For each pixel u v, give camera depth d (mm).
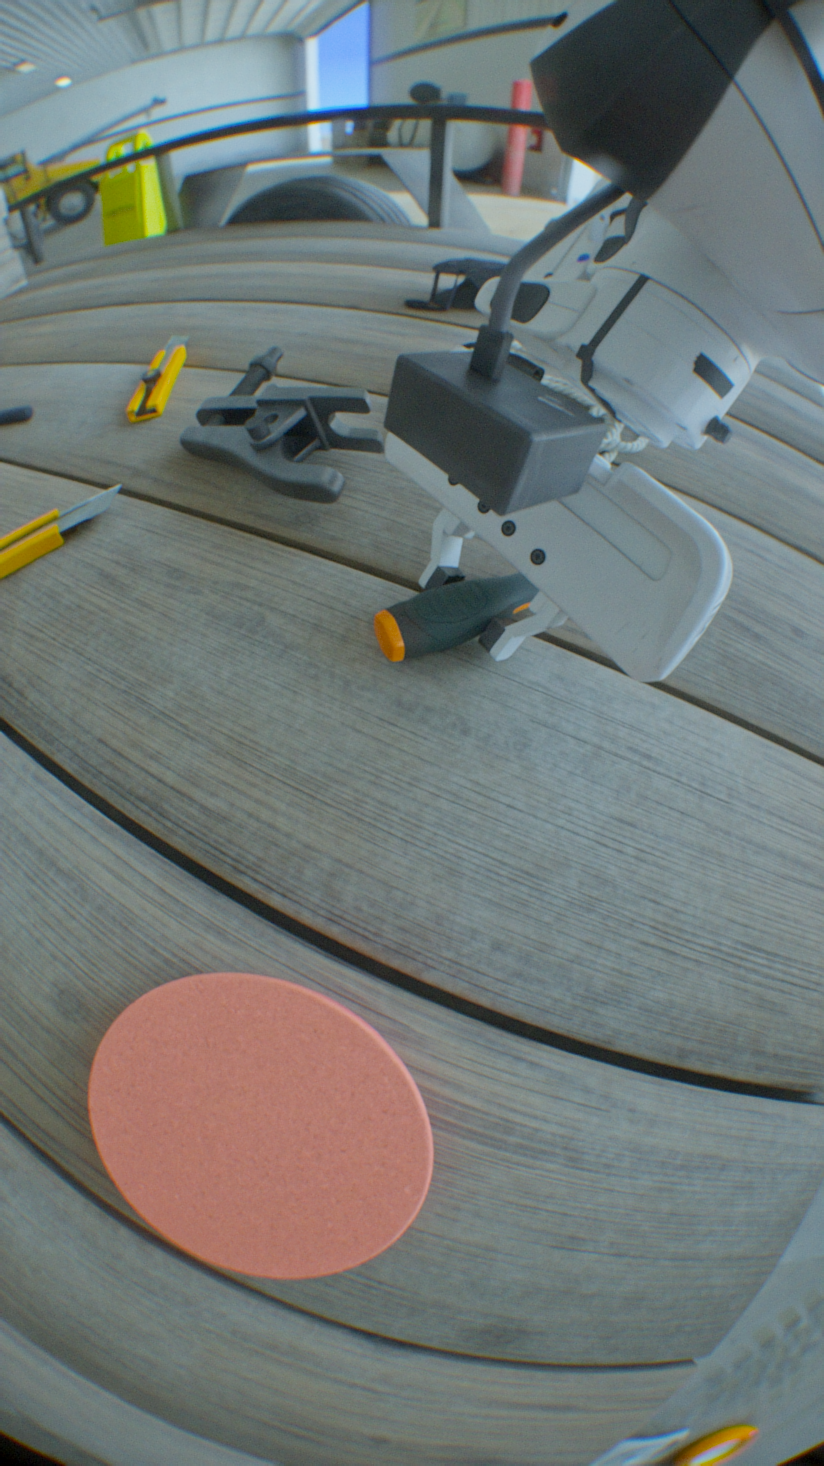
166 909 214
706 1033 188
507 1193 156
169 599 295
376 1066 167
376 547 318
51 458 379
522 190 4280
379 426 384
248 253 700
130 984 195
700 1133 164
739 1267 115
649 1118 171
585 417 155
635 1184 154
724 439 182
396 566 311
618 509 208
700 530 179
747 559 332
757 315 135
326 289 559
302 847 230
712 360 159
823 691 280
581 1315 113
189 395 417
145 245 878
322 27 5125
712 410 178
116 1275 109
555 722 264
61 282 786
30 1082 161
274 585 301
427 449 170
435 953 210
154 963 201
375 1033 175
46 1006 183
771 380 518
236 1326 103
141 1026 166
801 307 98
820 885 220
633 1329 102
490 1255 138
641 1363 84
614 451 370
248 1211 130
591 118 67
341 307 530
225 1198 132
